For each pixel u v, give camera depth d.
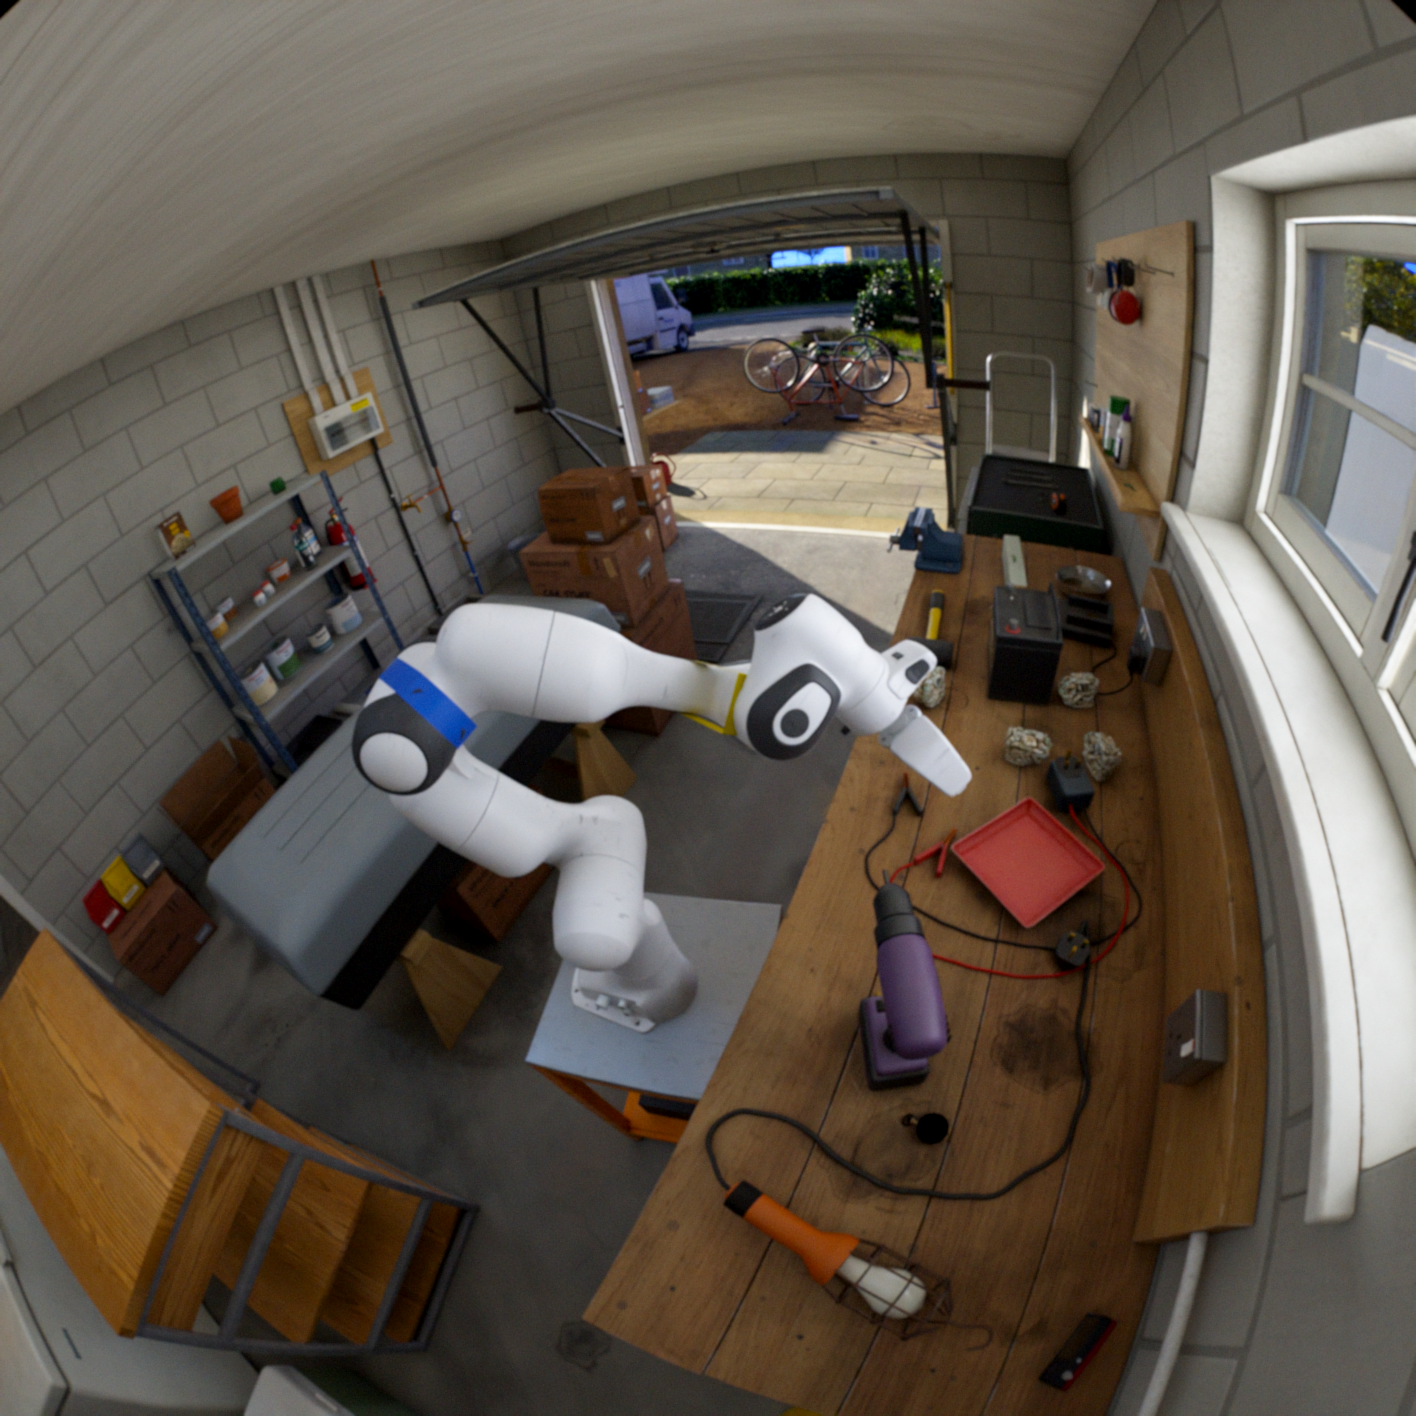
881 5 0.601
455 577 3.747
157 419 1.748
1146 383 1.099
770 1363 0.406
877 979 0.759
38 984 0.750
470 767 0.655
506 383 3.698
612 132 1.461
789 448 5.536
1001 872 0.834
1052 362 2.252
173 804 2.128
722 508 4.494
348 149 0.915
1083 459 2.281
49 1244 0.485
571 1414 0.781
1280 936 0.436
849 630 0.644
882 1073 0.600
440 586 3.646
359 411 2.671
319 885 1.196
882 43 0.806
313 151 0.829
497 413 3.710
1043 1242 0.447
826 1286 0.435
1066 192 1.857
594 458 3.735
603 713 0.610
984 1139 0.565
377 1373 0.814
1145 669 0.935
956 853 0.851
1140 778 0.913
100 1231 0.381
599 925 0.677
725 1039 0.905
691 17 0.672
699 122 1.488
